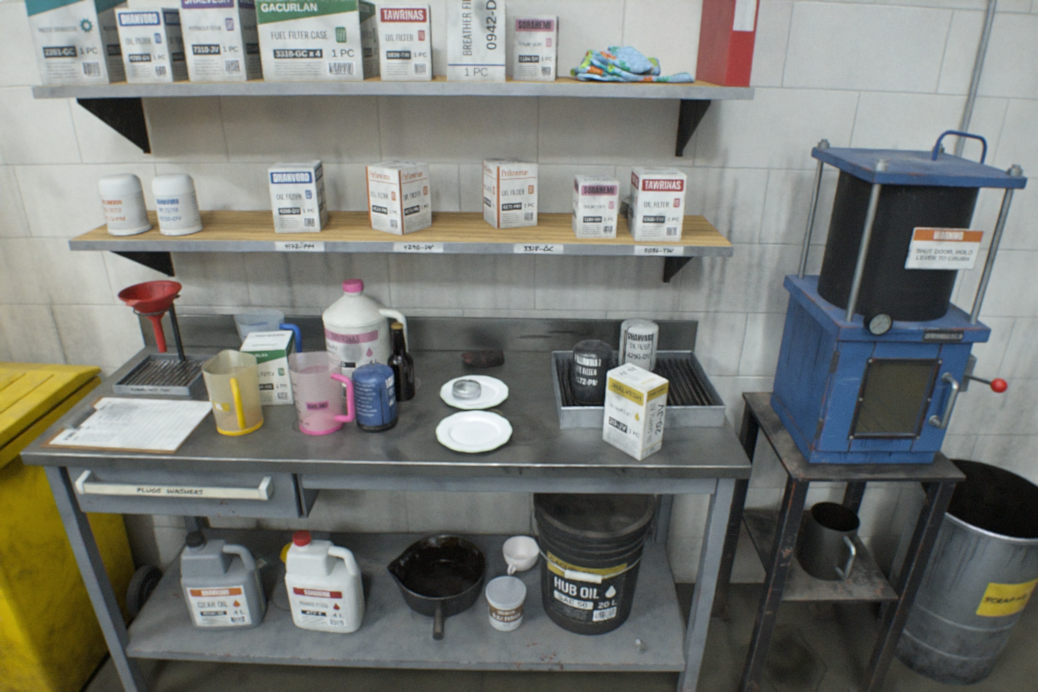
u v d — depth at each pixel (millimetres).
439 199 1782
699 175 1752
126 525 2242
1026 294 1880
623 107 1683
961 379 1457
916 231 1327
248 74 1415
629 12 1593
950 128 1694
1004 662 1993
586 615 1767
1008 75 1637
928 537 1613
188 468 1430
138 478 1479
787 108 1680
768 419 1761
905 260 1365
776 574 1660
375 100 1679
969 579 1770
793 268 1854
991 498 2010
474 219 1697
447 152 1732
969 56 1621
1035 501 1892
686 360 1811
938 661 1906
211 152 1732
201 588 1724
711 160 1736
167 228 1529
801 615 2186
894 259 1372
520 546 2079
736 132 1706
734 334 1937
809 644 2076
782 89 1661
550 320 1888
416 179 1548
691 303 1899
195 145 1725
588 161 1739
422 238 1534
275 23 1350
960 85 1650
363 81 1380
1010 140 1703
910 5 1576
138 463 1426
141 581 2070
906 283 1381
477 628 1825
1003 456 2109
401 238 1532
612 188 1506
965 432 2071
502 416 1597
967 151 1717
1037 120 1681
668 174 1485
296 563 1726
